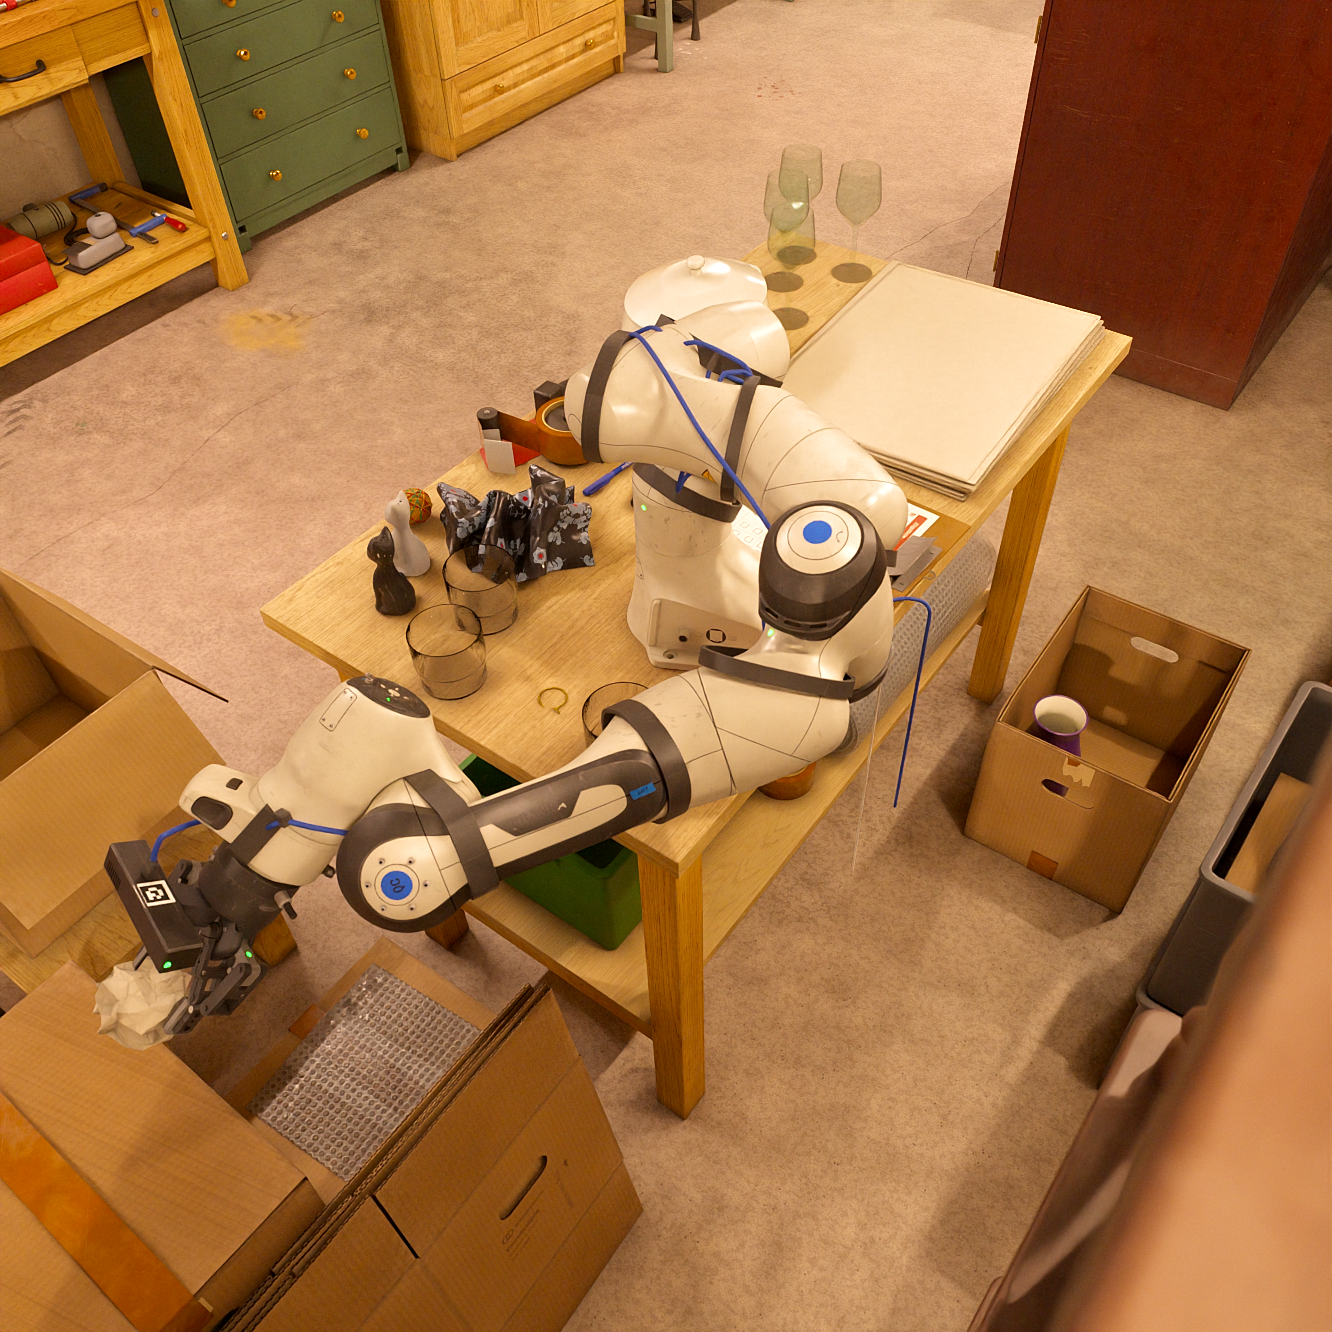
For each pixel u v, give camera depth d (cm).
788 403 110.6
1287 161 263.2
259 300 359.3
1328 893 11.6
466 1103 131.5
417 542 149.8
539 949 177.8
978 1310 79.4
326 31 369.7
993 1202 174.0
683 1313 165.0
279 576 272.9
